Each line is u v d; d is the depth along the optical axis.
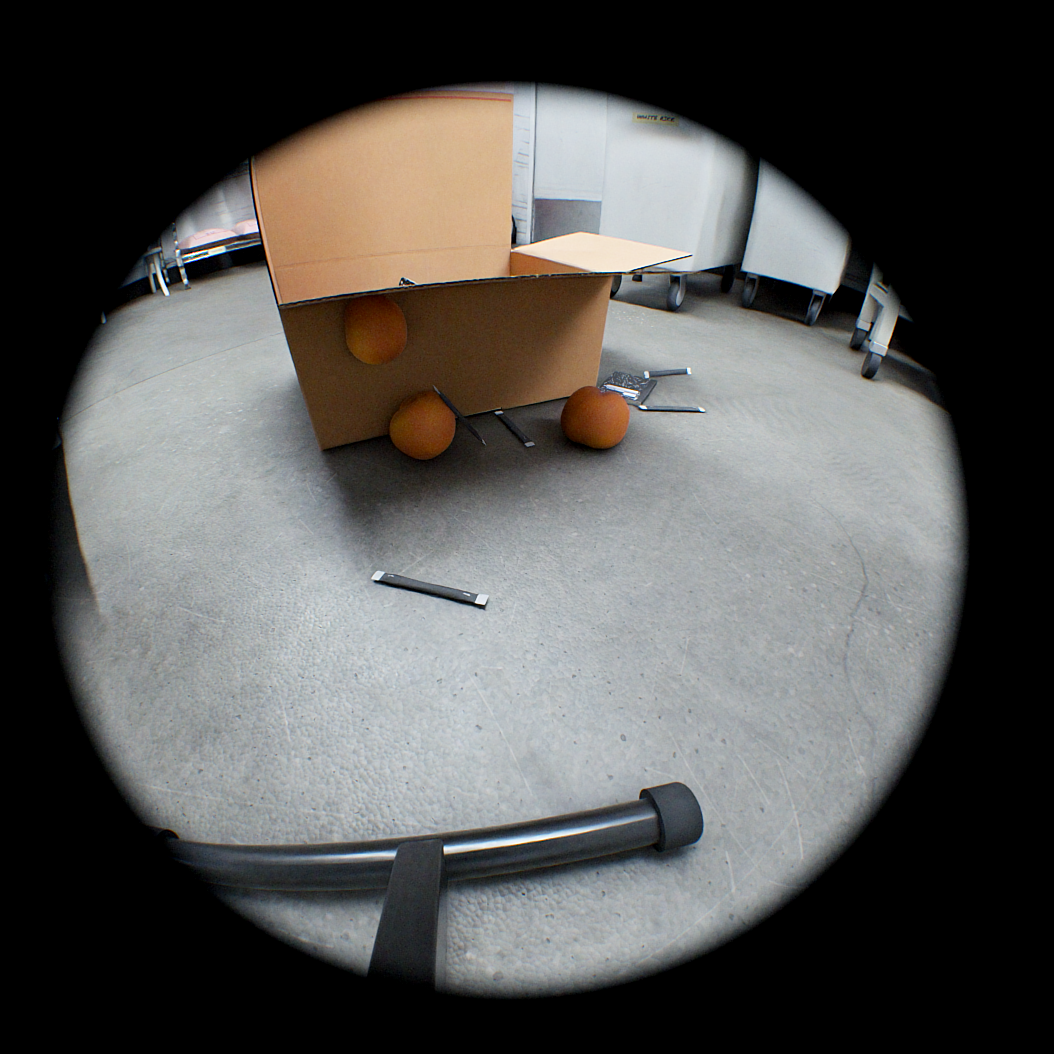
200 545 0.404
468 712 0.285
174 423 0.613
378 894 0.202
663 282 1.540
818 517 0.452
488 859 0.196
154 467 0.516
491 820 0.234
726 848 0.219
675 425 0.608
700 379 0.754
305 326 0.430
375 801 0.240
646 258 0.600
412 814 0.236
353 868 0.189
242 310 1.194
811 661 0.313
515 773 0.255
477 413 0.610
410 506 0.455
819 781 0.243
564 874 0.213
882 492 0.497
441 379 0.547
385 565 0.388
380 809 0.237
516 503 0.461
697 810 0.207
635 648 0.325
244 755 0.255
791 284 1.642
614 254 0.637
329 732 0.271
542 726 0.278
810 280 1.063
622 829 0.206
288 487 0.479
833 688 0.294
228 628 0.331
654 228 1.011
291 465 0.515
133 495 0.469
